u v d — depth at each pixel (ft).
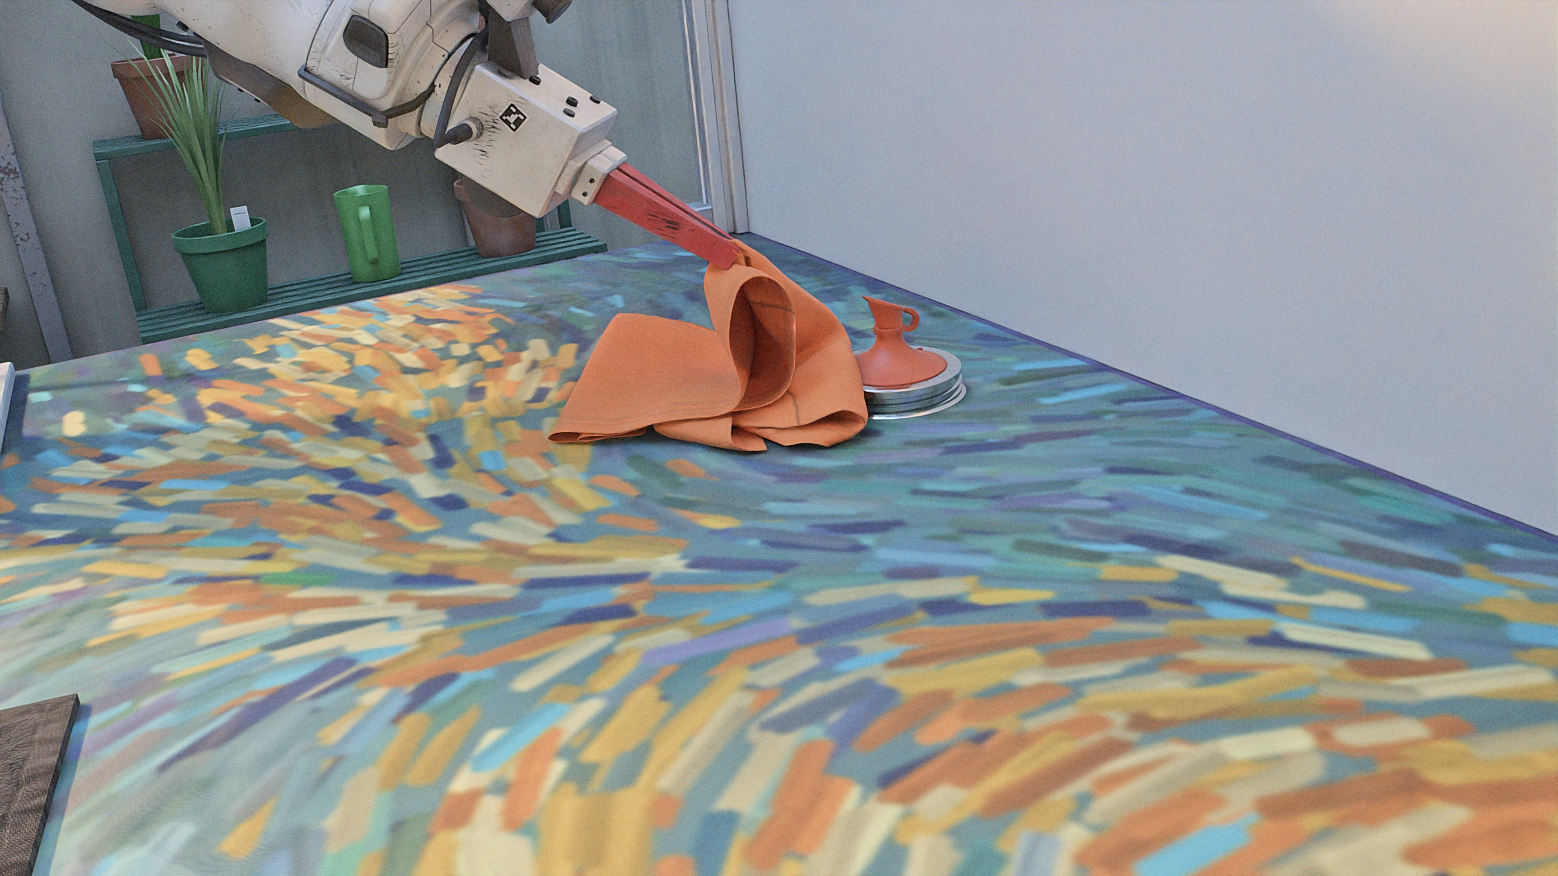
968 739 1.305
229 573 1.813
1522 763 1.186
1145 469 1.867
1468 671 1.330
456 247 11.031
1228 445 1.919
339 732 1.415
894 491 1.874
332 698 1.482
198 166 8.666
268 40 2.063
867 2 2.696
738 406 2.115
